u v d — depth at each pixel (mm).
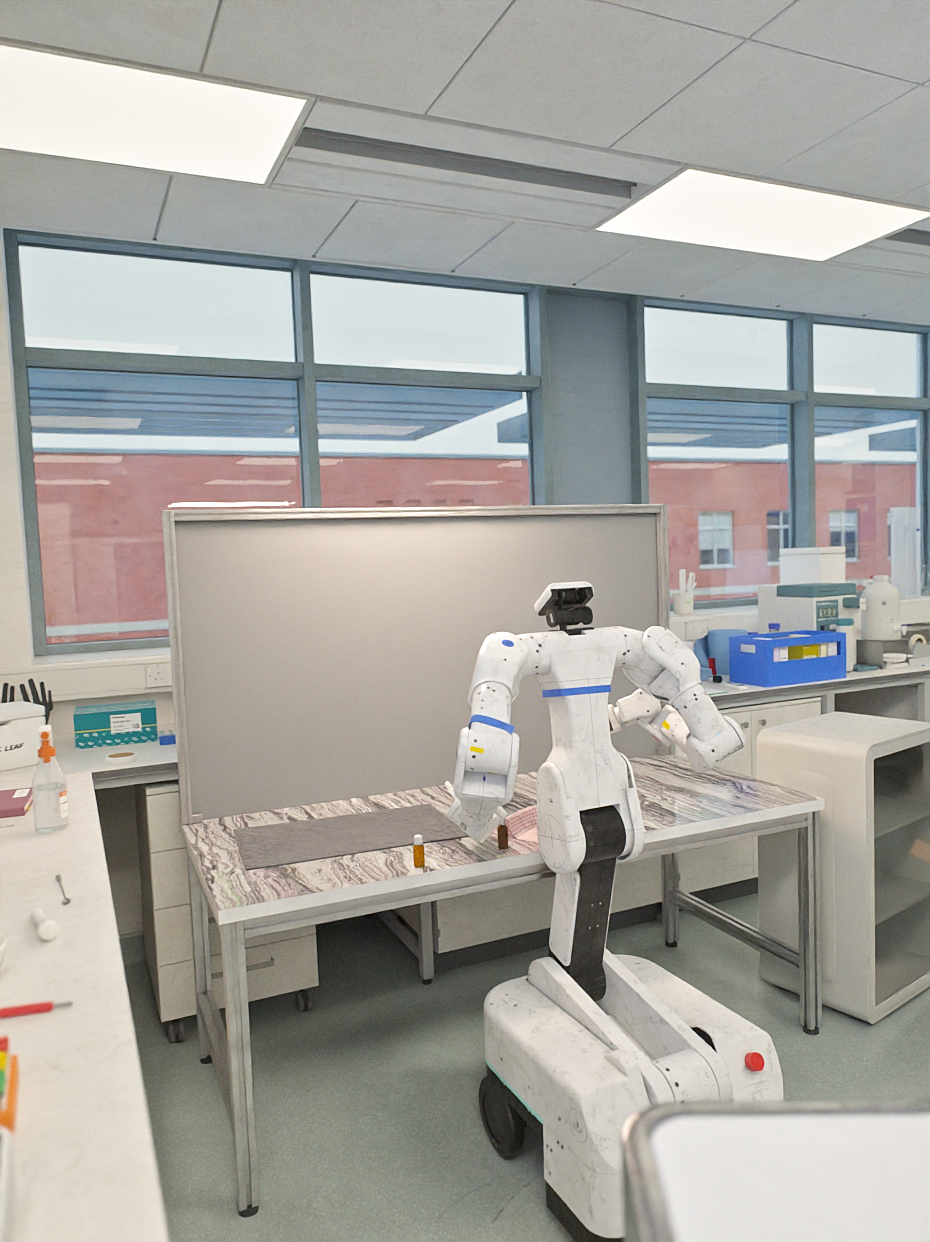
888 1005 2764
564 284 3995
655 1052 2090
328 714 2814
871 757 2656
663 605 3265
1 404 3117
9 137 2481
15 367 3426
